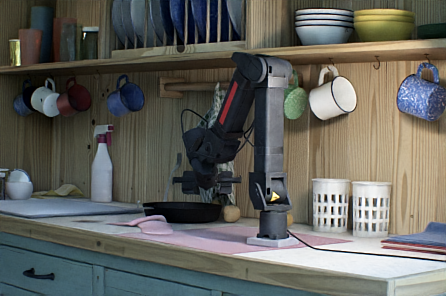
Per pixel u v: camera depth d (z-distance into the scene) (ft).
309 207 8.246
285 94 7.603
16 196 9.931
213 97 8.682
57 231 7.595
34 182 11.068
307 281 5.626
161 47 8.533
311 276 5.603
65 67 9.435
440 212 7.246
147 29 8.761
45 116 11.150
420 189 7.388
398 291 5.254
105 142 10.133
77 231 7.386
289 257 6.091
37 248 8.002
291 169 8.404
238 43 7.804
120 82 10.242
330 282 5.495
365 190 7.322
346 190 7.670
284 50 7.242
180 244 6.624
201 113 9.279
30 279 8.089
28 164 11.003
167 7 8.509
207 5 8.115
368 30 7.065
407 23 7.023
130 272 7.099
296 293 5.822
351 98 7.428
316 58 7.508
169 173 9.631
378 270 5.570
